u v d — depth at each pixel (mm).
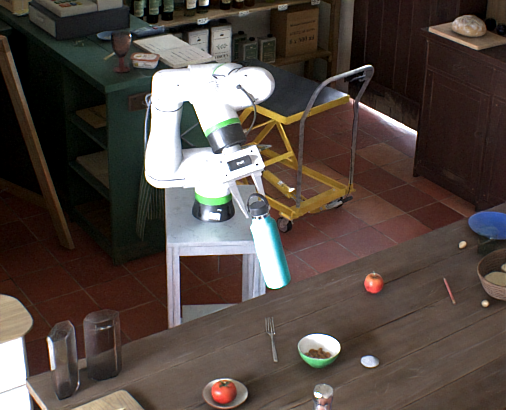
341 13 6479
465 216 5103
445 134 5234
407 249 3280
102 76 4188
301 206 4891
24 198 4566
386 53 6139
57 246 4613
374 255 3234
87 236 4718
